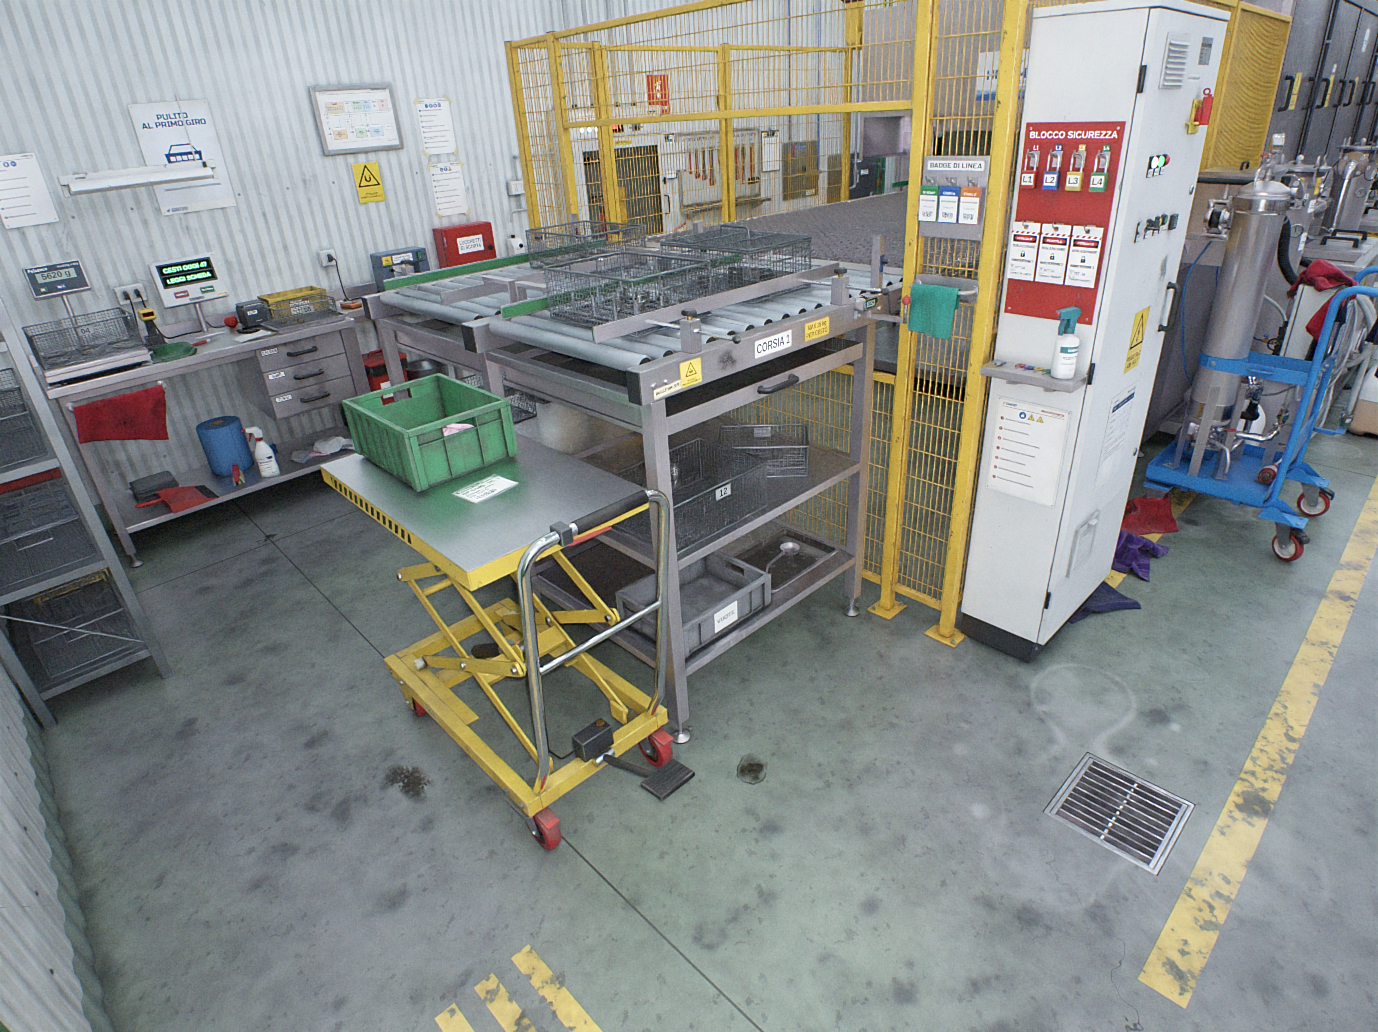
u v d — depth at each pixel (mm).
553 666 1689
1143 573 2988
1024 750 2221
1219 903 1746
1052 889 1818
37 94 3146
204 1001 1676
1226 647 2563
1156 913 1740
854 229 3507
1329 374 3062
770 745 2306
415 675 2381
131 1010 1658
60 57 3157
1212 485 3090
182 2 3399
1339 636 2568
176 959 1769
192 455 4042
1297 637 2581
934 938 1731
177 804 2207
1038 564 2388
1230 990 1567
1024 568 2430
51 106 3190
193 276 3638
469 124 4533
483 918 1843
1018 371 2130
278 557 3517
